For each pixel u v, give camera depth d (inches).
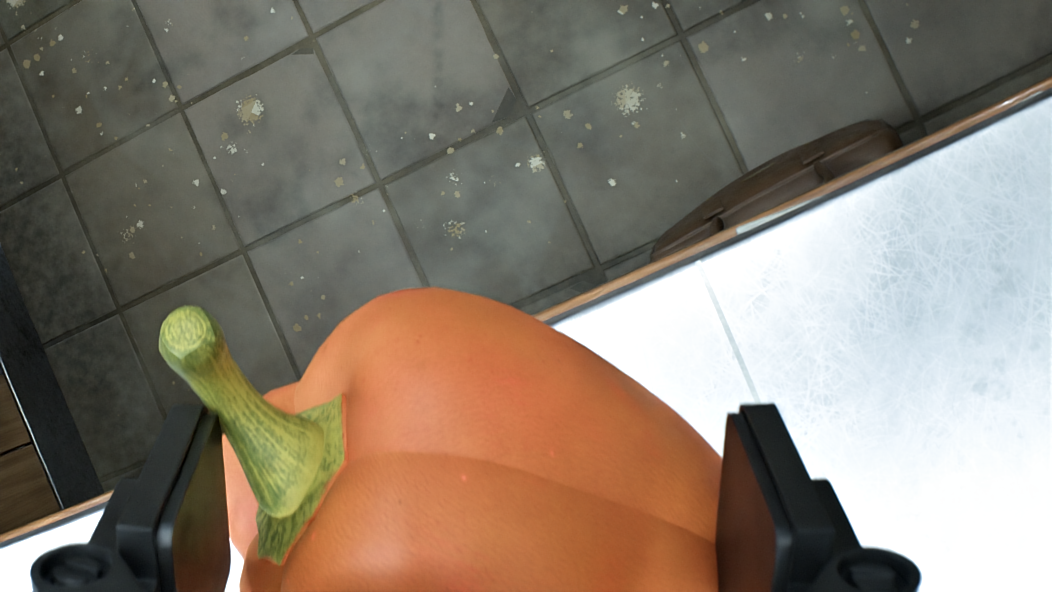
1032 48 48.73
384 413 7.46
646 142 56.39
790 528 6.05
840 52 52.41
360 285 62.70
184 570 6.94
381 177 61.90
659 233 56.40
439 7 60.07
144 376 68.18
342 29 62.20
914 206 18.88
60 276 69.93
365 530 6.92
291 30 63.33
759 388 20.13
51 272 70.16
